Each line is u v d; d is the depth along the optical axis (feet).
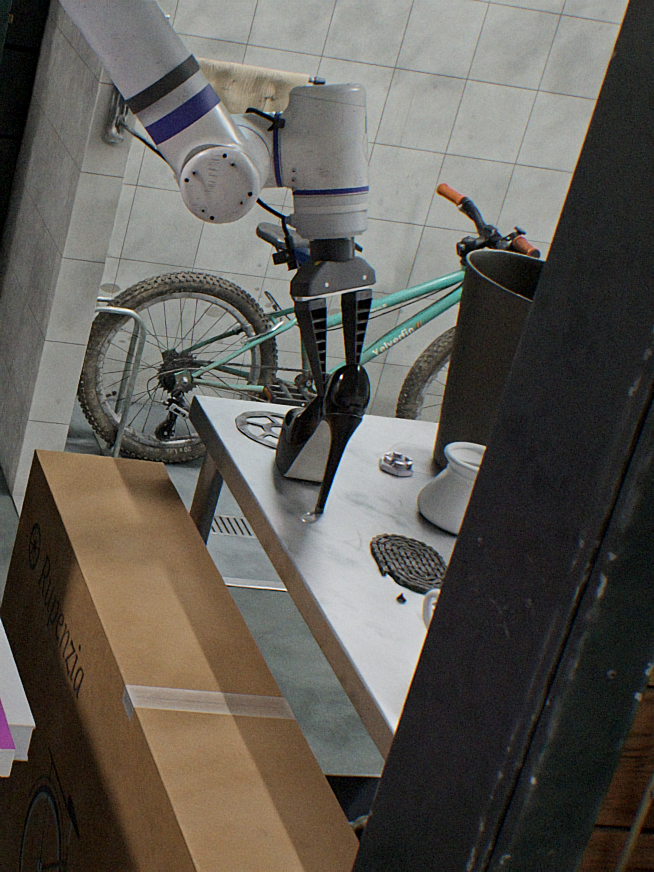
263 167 7.809
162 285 14.949
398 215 16.405
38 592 9.040
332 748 12.060
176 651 7.829
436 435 9.248
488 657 4.285
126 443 15.494
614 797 4.193
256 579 14.029
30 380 14.341
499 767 4.182
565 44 15.981
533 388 4.218
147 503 9.095
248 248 16.319
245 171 7.616
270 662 12.932
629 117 3.946
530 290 9.271
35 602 9.075
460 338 8.993
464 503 8.410
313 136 8.018
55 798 8.339
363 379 8.184
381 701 6.967
